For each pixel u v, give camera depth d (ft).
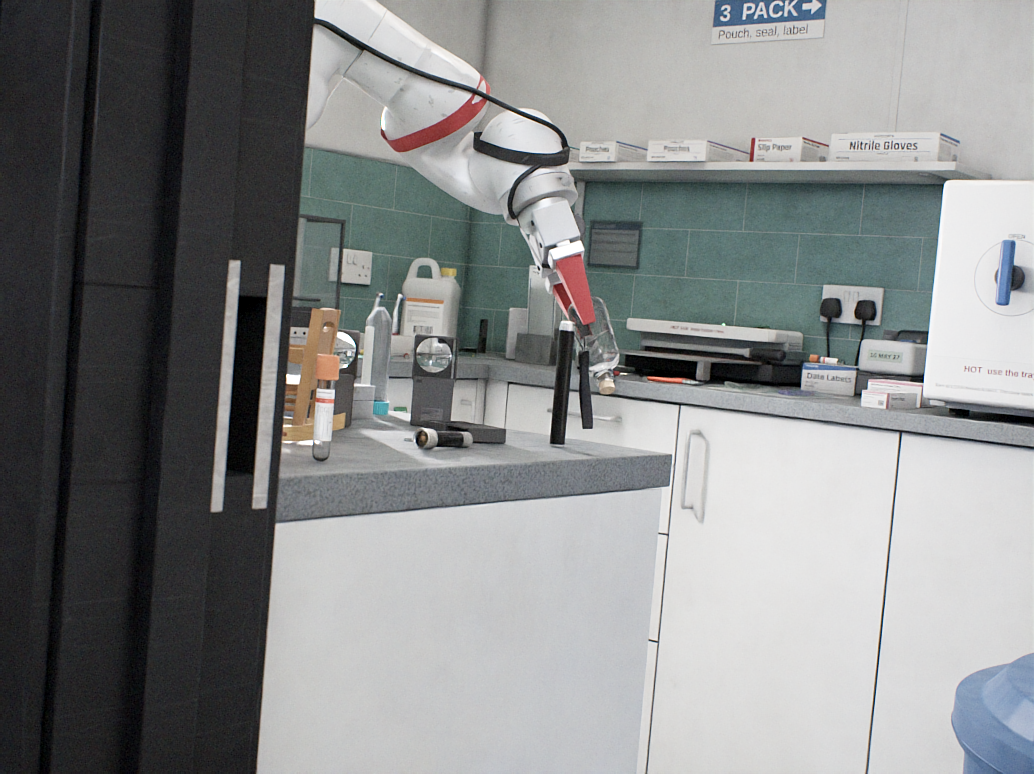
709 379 10.465
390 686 3.349
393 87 4.369
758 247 10.801
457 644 3.533
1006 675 4.249
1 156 2.170
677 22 11.312
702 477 8.865
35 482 2.101
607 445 4.382
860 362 9.462
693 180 11.149
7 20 2.163
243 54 2.239
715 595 8.797
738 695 8.686
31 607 2.107
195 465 2.246
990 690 4.253
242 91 2.294
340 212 11.350
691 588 8.907
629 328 10.854
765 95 10.802
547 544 3.794
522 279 12.262
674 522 8.992
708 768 8.815
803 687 8.408
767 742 8.556
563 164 4.485
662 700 9.035
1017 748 3.763
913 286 10.012
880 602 8.106
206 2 2.171
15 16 2.149
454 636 3.520
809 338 10.521
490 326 12.485
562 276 4.350
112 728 2.219
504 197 4.498
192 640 2.278
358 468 3.267
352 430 4.178
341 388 4.230
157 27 2.152
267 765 3.057
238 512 2.379
